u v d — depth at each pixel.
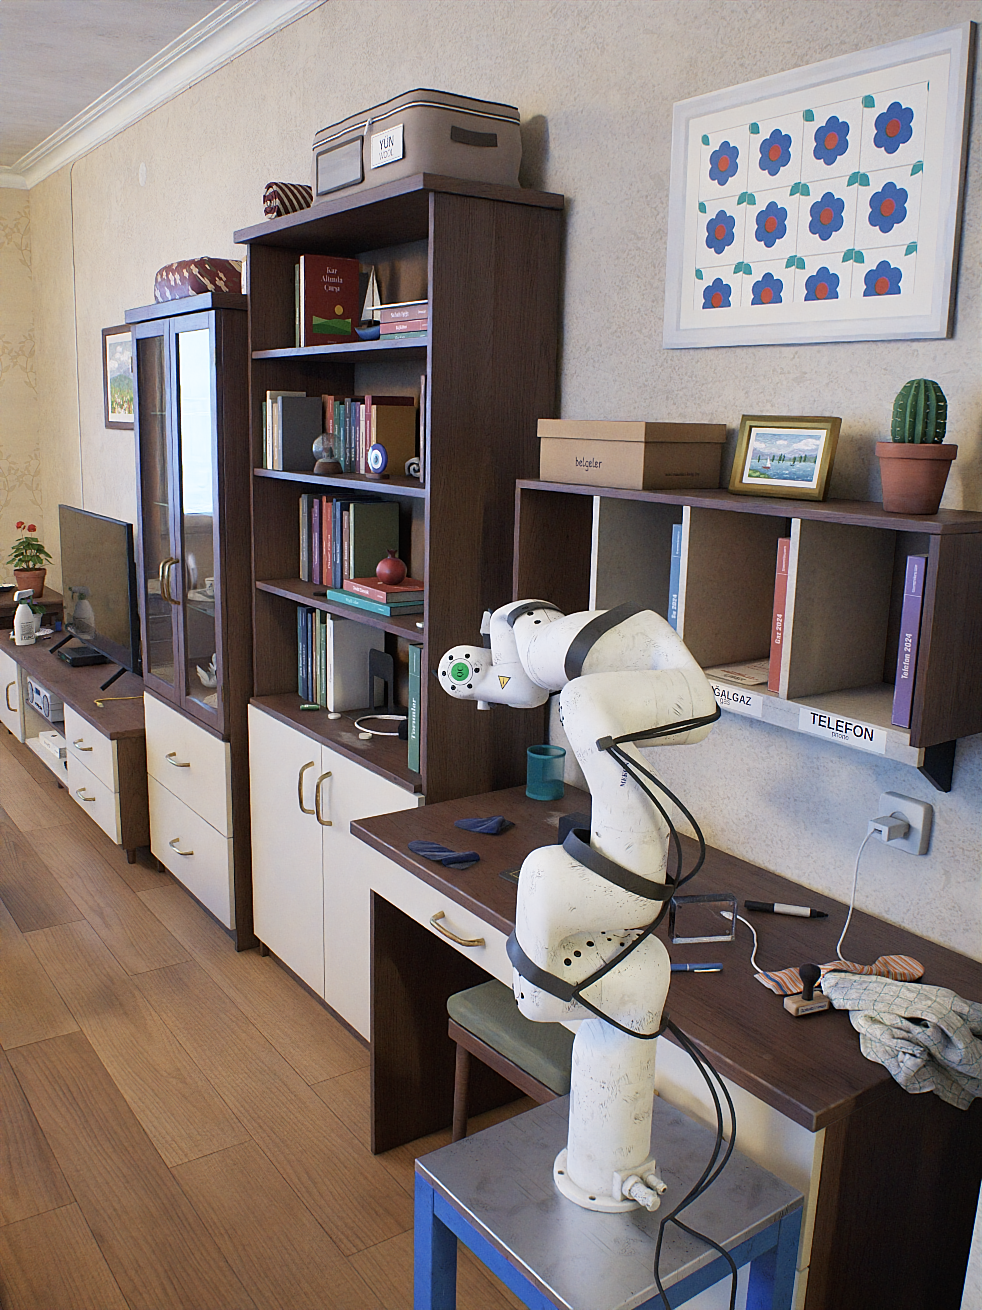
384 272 2.894
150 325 3.306
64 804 4.452
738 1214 1.250
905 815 1.759
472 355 2.248
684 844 2.132
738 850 2.099
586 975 1.203
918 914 1.783
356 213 2.389
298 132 3.266
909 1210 1.494
